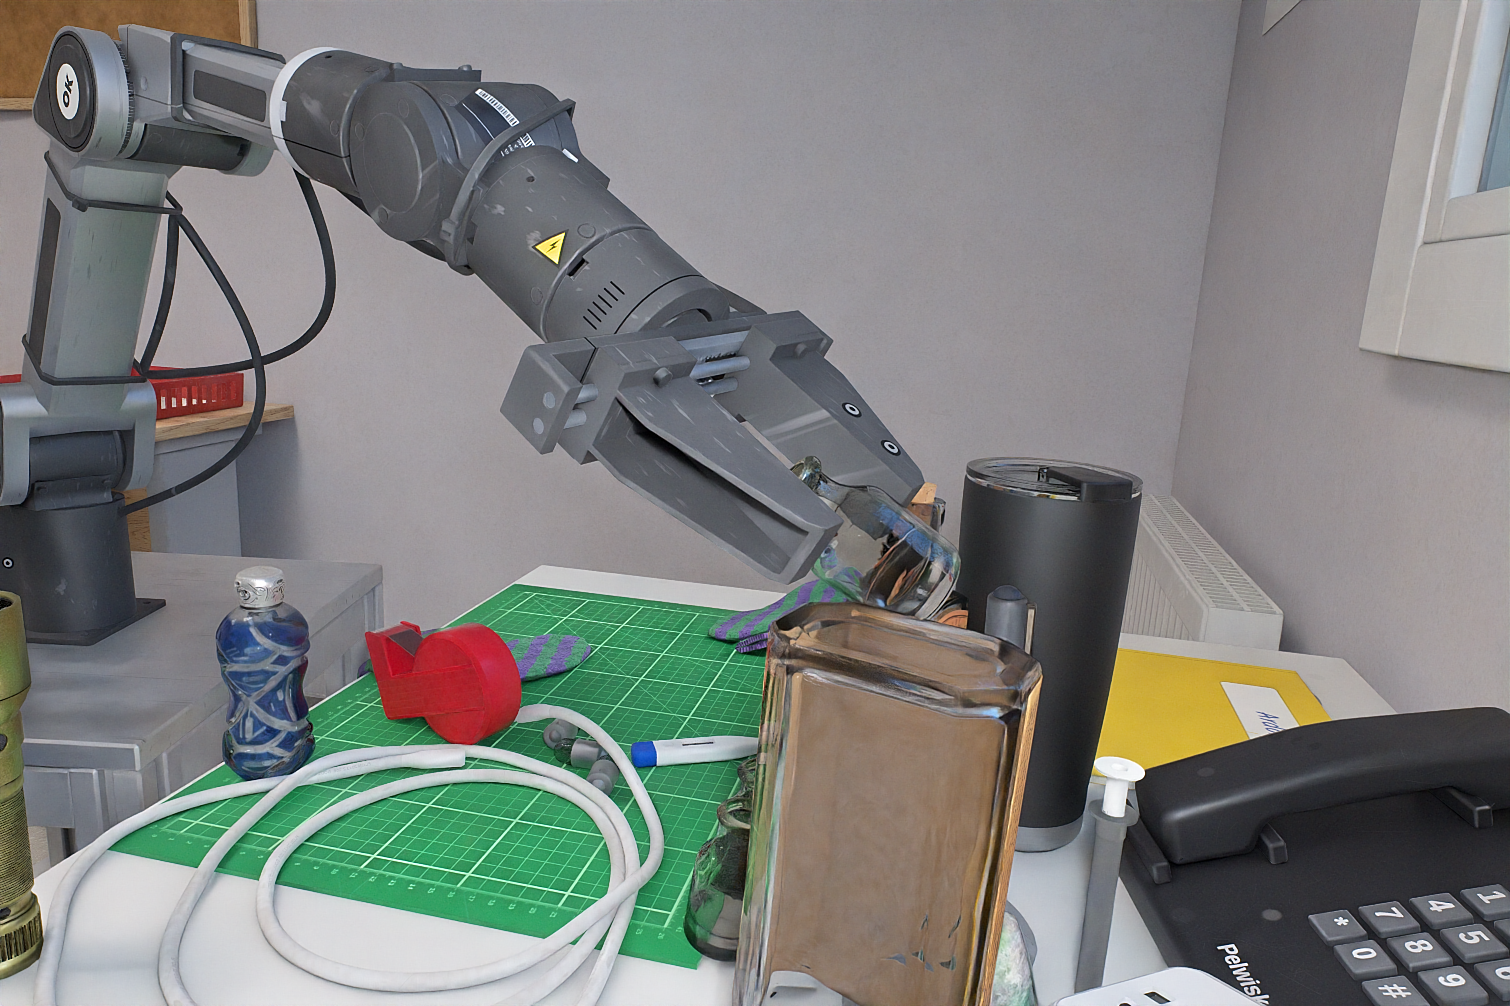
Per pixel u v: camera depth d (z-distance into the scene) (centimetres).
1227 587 101.4
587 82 173.4
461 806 52.5
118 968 39.8
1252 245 129.4
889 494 34.3
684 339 34.5
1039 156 159.1
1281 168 119.8
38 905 40.2
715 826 51.8
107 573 69.2
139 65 48.8
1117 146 156.2
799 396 35.6
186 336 202.4
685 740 59.1
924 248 166.0
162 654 66.2
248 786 52.4
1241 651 82.8
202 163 54.4
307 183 54.7
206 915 43.3
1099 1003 31.9
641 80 171.2
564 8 171.7
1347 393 91.9
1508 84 66.7
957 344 167.8
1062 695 48.4
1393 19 89.6
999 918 26.7
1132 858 47.8
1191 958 40.7
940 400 170.3
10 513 67.2
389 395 194.4
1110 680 50.2
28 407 62.9
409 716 60.8
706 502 31.4
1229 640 95.3
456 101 36.7
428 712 59.7
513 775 54.8
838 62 163.2
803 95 165.5
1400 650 76.1
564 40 172.8
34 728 55.1
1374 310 79.2
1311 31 113.3
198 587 79.9
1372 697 74.3
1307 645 95.8
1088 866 50.3
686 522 30.5
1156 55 152.5
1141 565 130.0
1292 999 37.4
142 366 65.9
